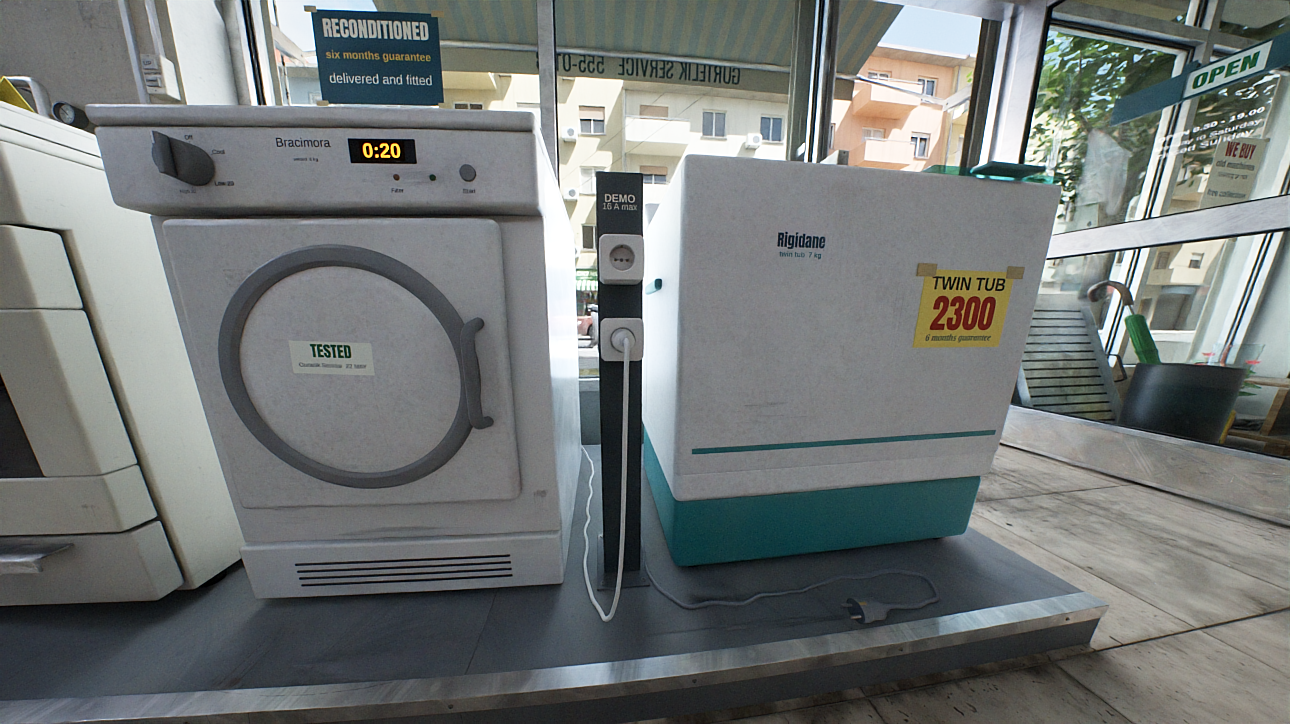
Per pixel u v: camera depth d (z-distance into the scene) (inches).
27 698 13.33
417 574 19.18
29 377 13.74
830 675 16.80
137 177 12.89
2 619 17.01
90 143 14.83
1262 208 29.24
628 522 21.39
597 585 21.00
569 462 26.41
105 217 15.34
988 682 17.23
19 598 16.11
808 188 16.87
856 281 18.26
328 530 18.53
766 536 21.72
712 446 19.52
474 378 14.42
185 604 18.68
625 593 20.54
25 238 12.97
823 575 21.69
